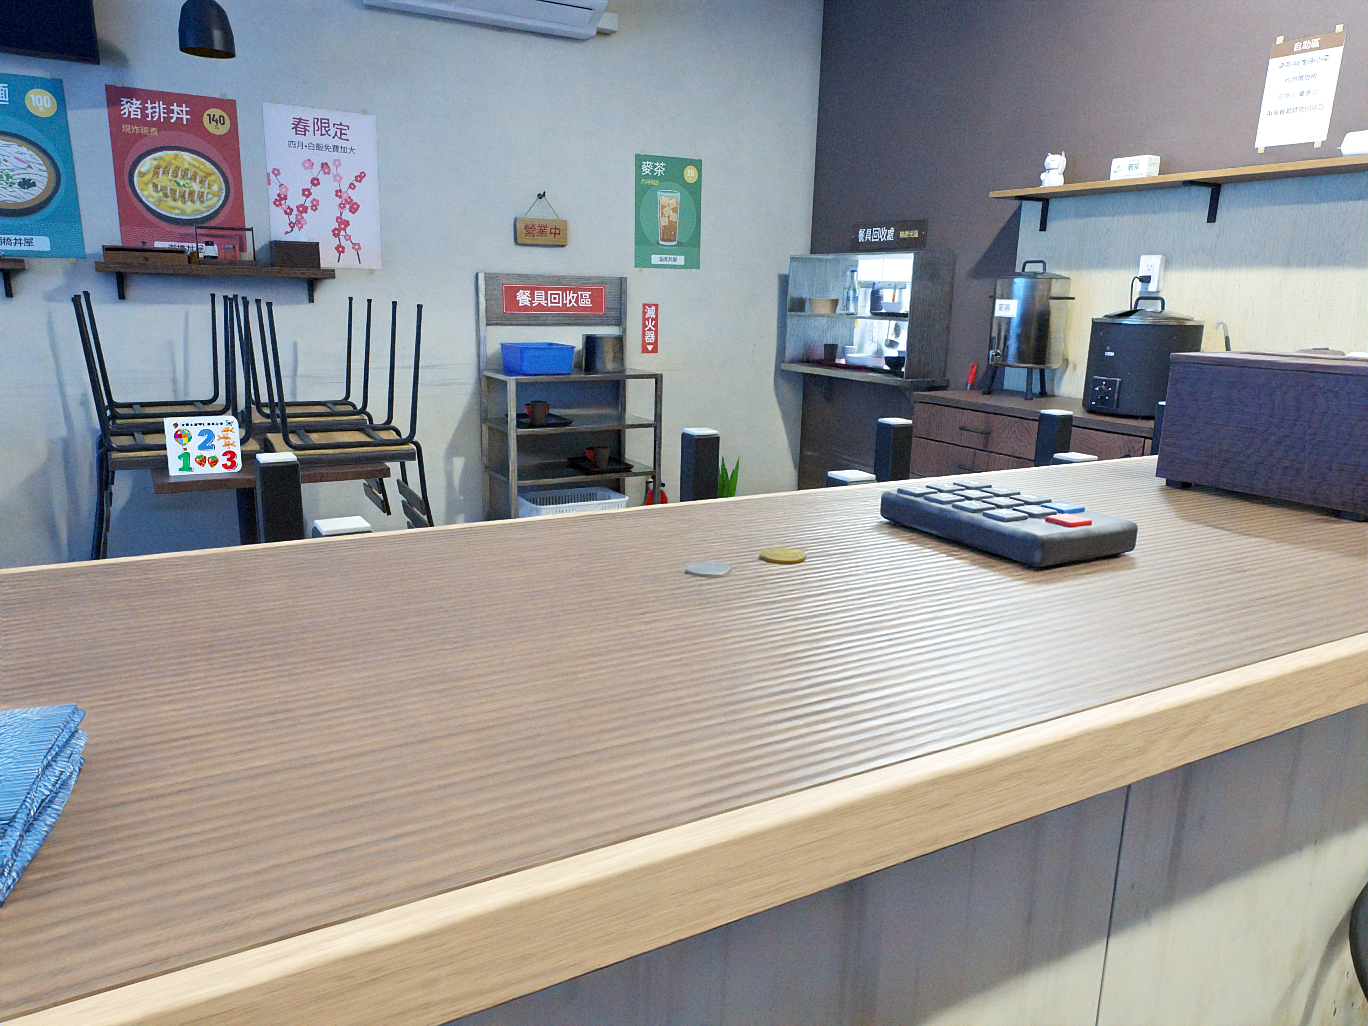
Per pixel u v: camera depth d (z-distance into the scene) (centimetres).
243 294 379.3
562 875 26.2
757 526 65.2
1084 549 57.3
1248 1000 55.7
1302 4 290.3
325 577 51.7
